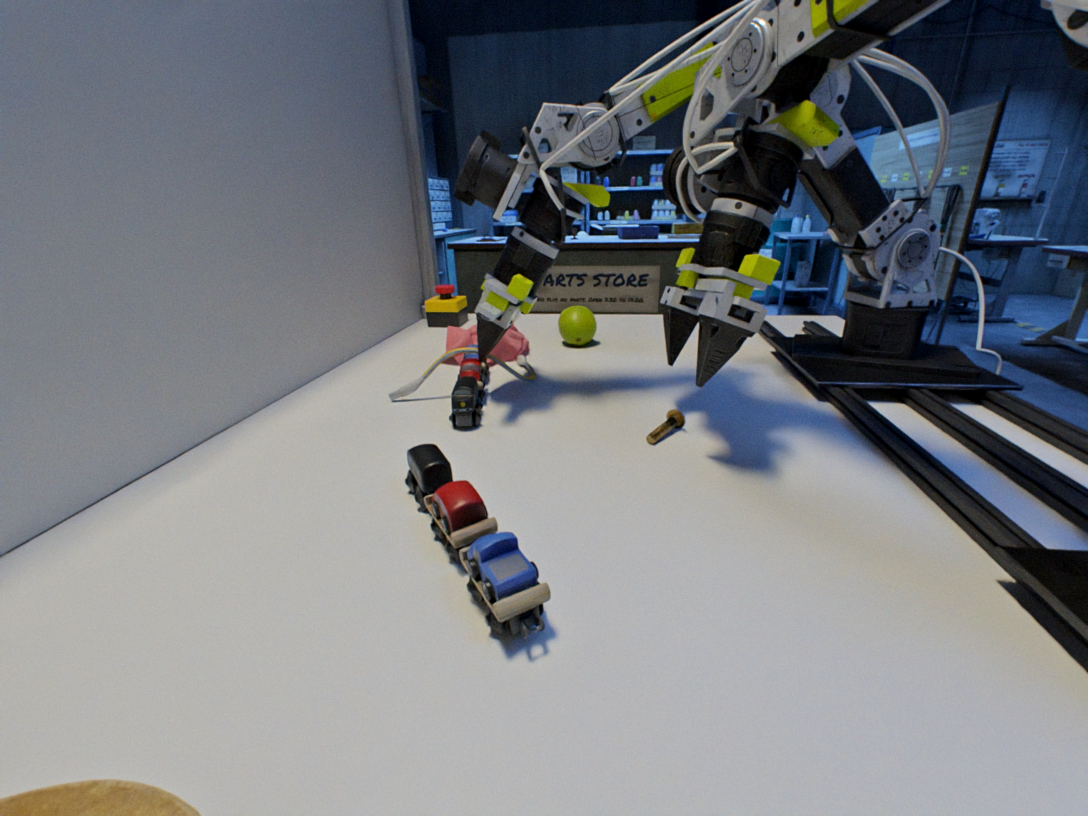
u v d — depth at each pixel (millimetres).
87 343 413
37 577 337
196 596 318
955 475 401
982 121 2925
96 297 419
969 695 245
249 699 250
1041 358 3678
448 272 5476
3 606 312
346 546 362
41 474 382
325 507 410
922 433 520
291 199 661
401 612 302
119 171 435
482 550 280
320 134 720
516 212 6309
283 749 226
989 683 251
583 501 412
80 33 401
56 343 390
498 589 266
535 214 543
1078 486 383
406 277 1021
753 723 234
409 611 303
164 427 485
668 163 515
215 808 205
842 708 240
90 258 413
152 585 328
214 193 537
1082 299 3825
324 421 577
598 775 214
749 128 435
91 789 159
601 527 378
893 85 5557
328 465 477
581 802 204
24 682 261
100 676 264
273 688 255
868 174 557
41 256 378
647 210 6414
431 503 369
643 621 292
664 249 3107
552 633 285
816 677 256
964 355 653
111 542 371
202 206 522
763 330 891
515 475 454
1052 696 244
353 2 797
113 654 277
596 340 901
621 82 491
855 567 332
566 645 277
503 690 252
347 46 784
